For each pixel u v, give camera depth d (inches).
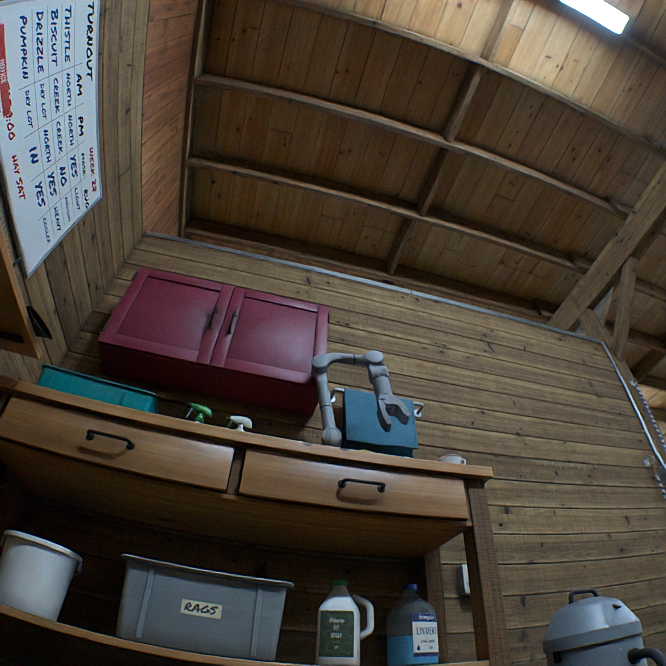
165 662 39.64
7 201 39.79
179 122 96.17
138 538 49.40
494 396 87.36
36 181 44.56
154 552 48.81
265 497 41.96
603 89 95.38
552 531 66.69
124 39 54.62
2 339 39.39
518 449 78.50
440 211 123.78
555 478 75.60
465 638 50.44
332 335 87.09
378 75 98.93
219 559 50.82
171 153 97.51
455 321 102.36
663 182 99.95
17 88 34.69
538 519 67.90
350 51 94.62
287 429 68.43
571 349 109.15
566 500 72.34
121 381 65.33
